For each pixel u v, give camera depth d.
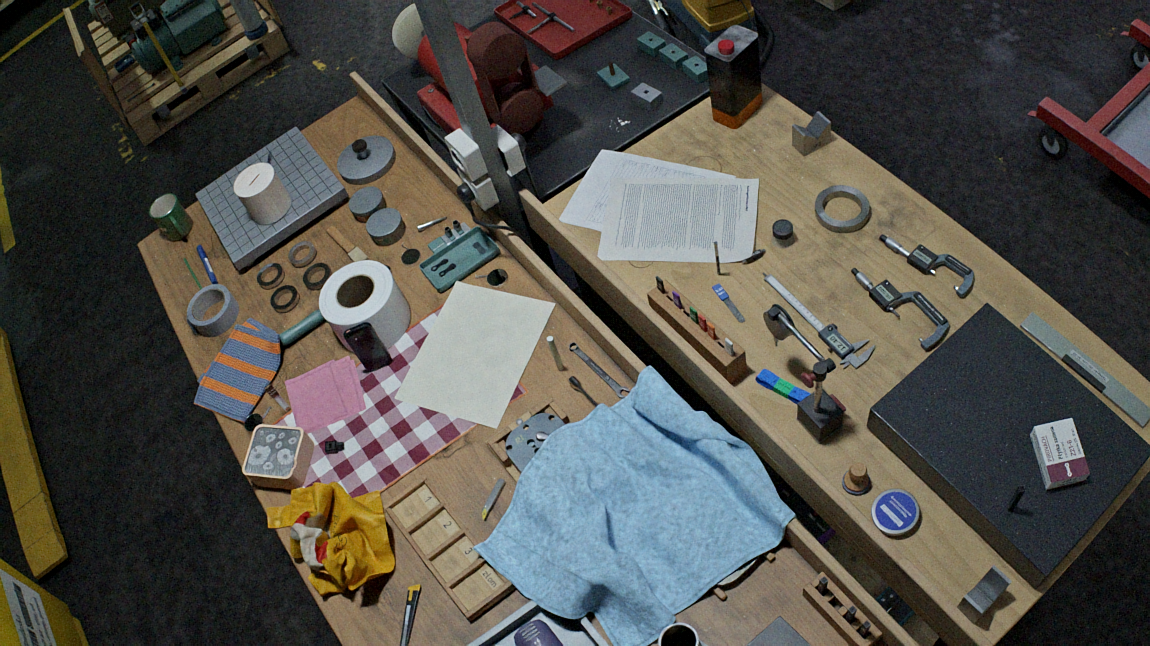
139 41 3.691
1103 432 1.283
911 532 1.338
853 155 1.796
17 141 4.133
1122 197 2.670
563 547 1.436
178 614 2.450
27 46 4.769
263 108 3.742
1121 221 2.618
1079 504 1.228
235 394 1.777
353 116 2.220
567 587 1.360
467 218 1.942
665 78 2.084
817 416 1.428
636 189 1.842
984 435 1.331
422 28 2.122
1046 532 1.217
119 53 4.088
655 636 1.354
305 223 1.996
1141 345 2.359
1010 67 3.096
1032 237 2.655
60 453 2.881
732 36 1.783
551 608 1.368
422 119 2.158
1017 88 3.028
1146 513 2.076
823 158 1.806
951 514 1.340
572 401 1.640
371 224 1.933
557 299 1.754
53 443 2.913
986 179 2.818
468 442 1.630
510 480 1.572
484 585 1.455
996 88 3.045
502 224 1.818
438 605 1.460
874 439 1.443
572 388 1.656
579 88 2.116
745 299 1.647
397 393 1.714
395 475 1.613
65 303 3.315
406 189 2.029
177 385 2.952
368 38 3.878
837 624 1.284
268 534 2.561
